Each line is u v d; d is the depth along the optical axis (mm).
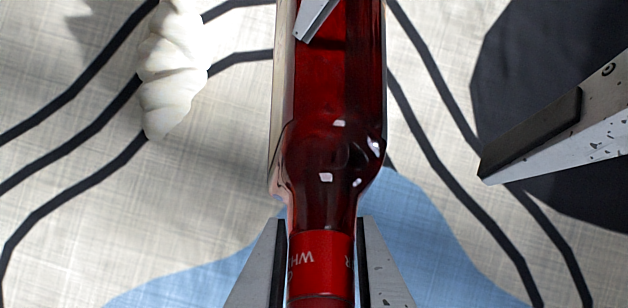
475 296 355
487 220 357
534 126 131
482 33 360
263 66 357
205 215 354
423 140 357
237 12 358
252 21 358
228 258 354
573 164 123
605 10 361
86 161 354
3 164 354
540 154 126
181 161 355
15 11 356
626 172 359
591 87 123
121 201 354
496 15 360
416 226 356
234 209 355
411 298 125
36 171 354
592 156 119
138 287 353
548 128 124
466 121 358
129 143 355
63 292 352
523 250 356
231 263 354
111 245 353
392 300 124
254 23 358
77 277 352
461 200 357
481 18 360
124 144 355
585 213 358
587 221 357
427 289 355
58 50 356
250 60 357
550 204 357
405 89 358
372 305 123
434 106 358
